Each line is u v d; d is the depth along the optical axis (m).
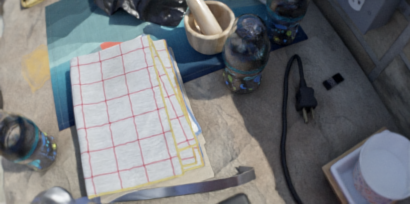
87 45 0.506
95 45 0.504
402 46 0.362
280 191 0.386
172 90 0.437
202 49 0.452
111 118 0.417
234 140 0.420
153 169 0.386
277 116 0.433
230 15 0.440
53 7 0.556
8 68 0.497
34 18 0.549
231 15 0.439
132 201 0.388
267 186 0.390
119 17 0.530
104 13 0.537
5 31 0.540
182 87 0.459
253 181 0.394
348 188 0.360
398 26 0.354
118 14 0.533
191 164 0.396
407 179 0.320
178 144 0.399
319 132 0.419
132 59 0.457
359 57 0.468
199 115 0.439
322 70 0.464
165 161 0.389
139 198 0.380
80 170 0.409
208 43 0.433
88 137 0.400
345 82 0.453
